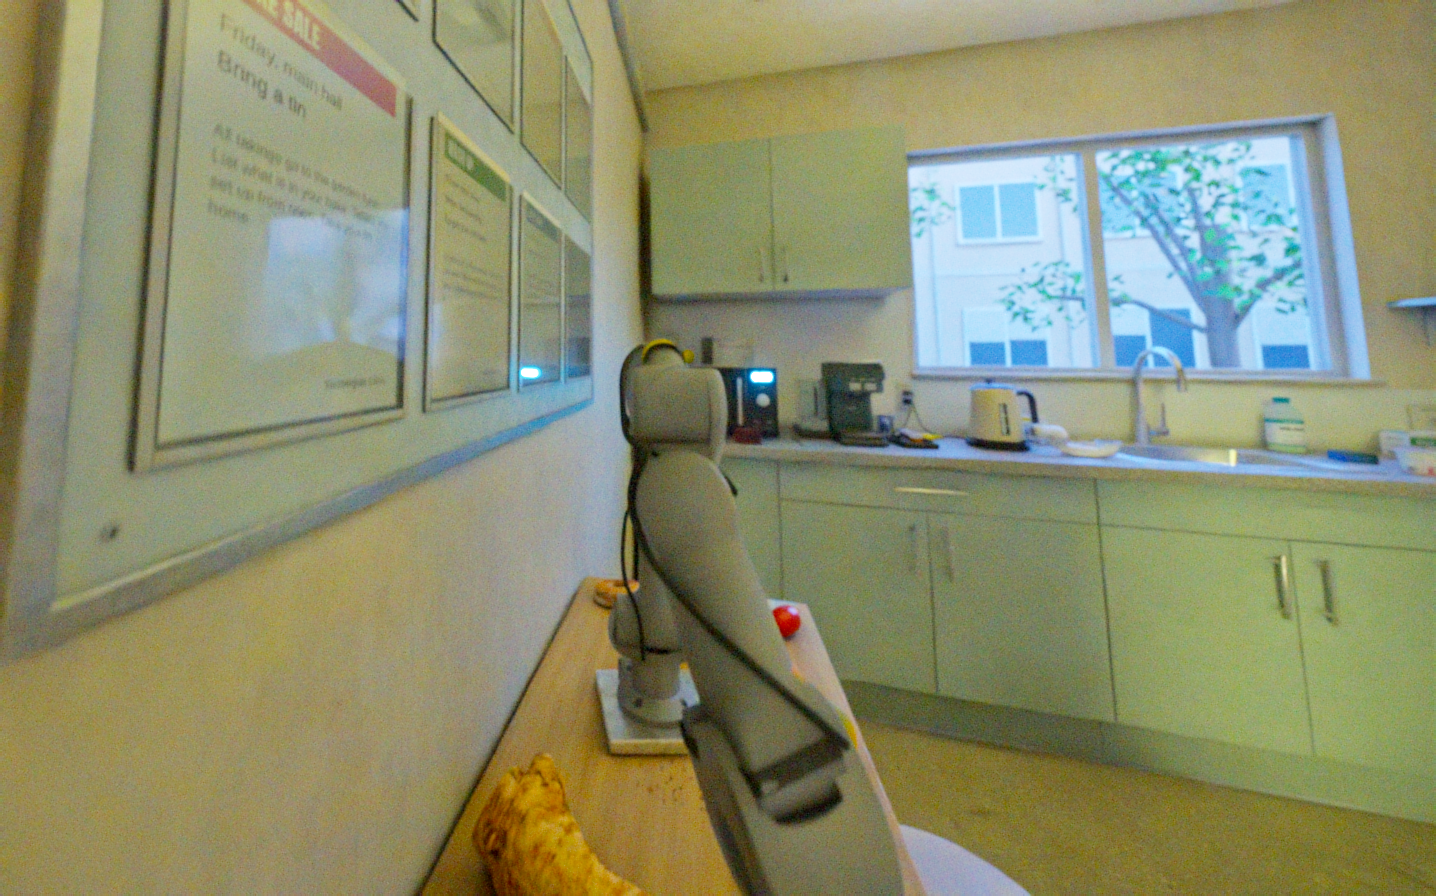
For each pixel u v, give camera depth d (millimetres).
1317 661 1443
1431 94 1884
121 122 245
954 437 2088
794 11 2089
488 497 682
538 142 881
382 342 440
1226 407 1966
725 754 306
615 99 1809
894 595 1737
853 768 304
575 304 1123
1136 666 1549
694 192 2297
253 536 307
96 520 232
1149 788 1506
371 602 440
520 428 759
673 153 2339
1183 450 1892
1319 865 1281
